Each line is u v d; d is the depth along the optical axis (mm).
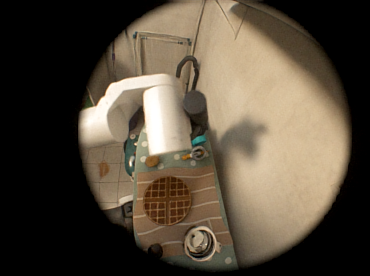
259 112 365
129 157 1071
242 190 453
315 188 211
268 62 321
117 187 1070
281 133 293
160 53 1194
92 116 144
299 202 241
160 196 415
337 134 178
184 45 1155
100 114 146
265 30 319
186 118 194
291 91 262
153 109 163
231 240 430
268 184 332
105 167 1121
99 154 1163
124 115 200
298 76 243
